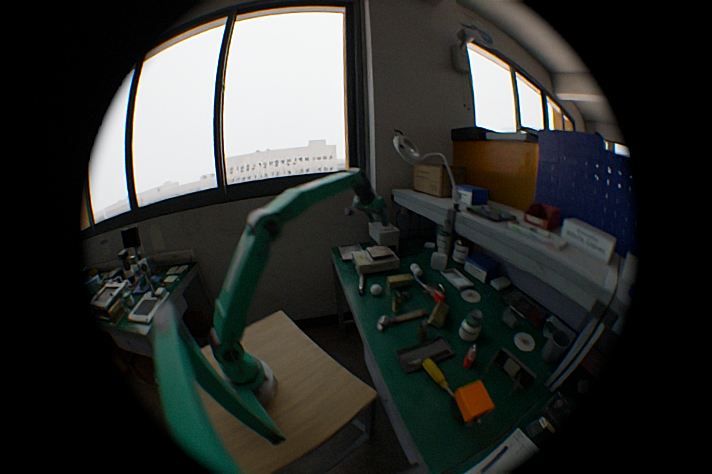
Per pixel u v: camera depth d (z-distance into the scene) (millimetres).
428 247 1232
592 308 203
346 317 1679
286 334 720
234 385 381
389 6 801
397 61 1002
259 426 230
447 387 379
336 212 1363
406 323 655
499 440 201
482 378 395
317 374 554
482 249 992
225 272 1263
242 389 383
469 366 446
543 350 382
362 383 524
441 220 814
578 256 319
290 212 451
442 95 1160
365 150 1274
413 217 1364
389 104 1102
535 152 688
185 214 1043
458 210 723
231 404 188
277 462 240
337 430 369
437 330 607
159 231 992
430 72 1077
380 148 1188
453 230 746
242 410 203
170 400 56
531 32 819
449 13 880
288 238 1327
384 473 495
